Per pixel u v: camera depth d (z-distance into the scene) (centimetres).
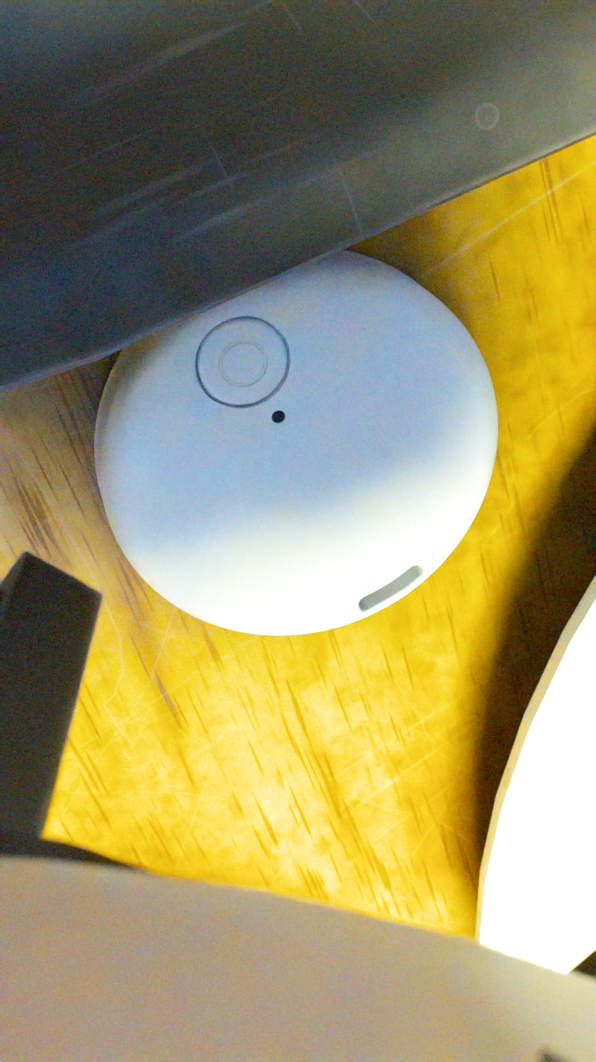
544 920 13.7
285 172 8.4
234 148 8.4
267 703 13.2
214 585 11.3
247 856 14.2
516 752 12.1
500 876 12.6
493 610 13.5
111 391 10.5
